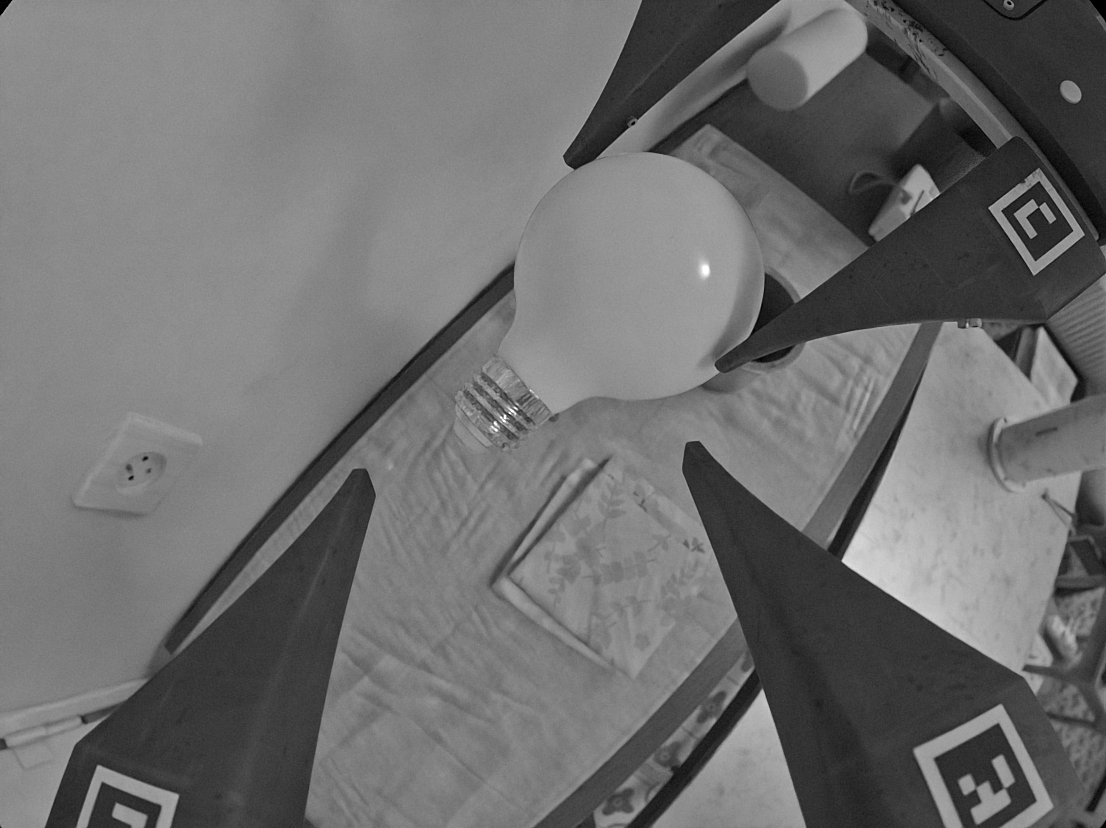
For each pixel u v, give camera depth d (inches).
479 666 16.00
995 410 21.57
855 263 3.67
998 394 21.82
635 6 11.94
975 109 2.79
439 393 18.38
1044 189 2.37
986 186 2.72
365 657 15.95
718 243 4.32
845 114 23.21
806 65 17.00
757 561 2.93
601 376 5.14
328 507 3.72
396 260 13.72
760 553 2.97
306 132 7.90
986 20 2.13
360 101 8.33
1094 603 47.15
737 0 3.71
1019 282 2.72
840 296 3.82
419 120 10.08
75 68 3.36
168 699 2.00
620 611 16.23
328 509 3.69
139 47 3.99
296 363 13.19
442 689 15.75
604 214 4.36
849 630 2.30
